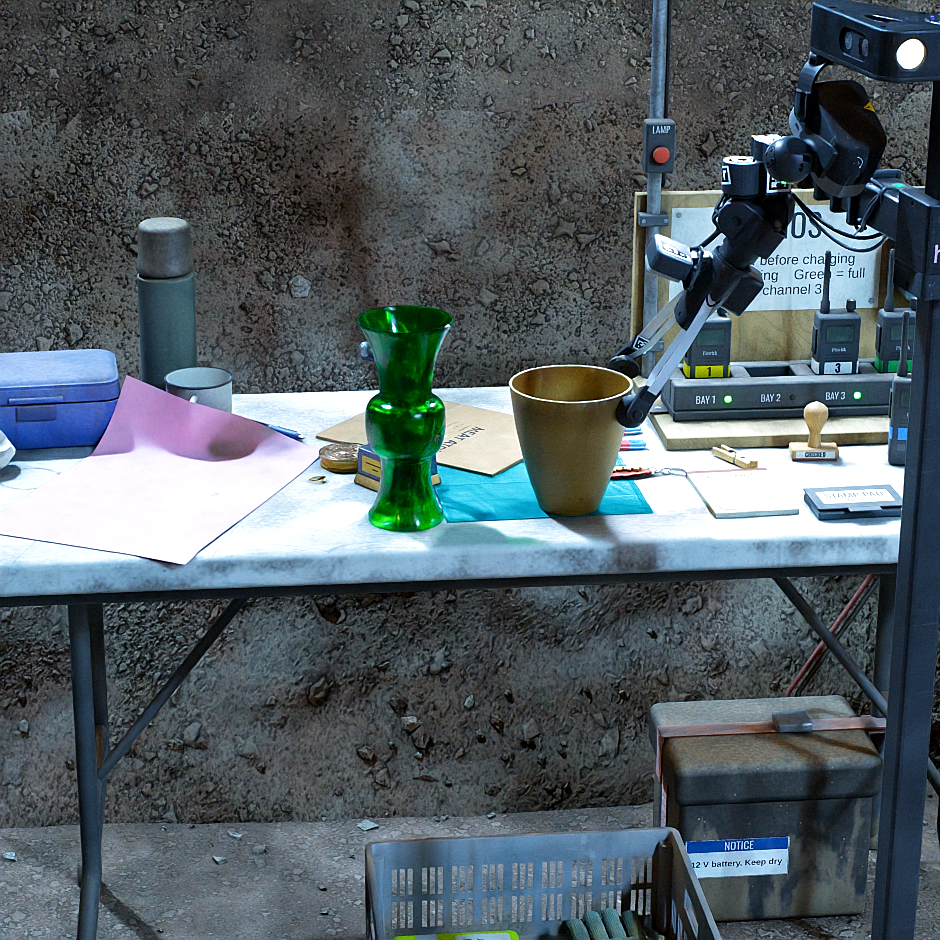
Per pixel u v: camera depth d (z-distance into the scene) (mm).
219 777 3747
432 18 3822
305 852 3638
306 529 2869
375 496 2975
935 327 2394
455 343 3921
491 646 3857
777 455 3125
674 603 3949
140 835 3684
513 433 3187
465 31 3835
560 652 3871
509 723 3816
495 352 3929
